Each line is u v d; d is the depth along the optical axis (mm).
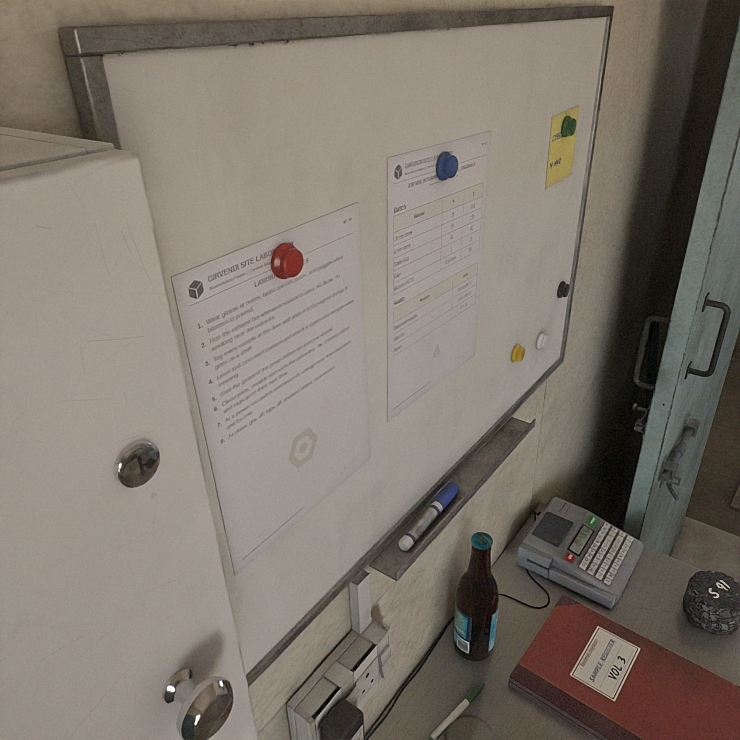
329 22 479
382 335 673
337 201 552
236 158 450
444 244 724
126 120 376
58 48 347
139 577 300
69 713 289
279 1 459
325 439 640
